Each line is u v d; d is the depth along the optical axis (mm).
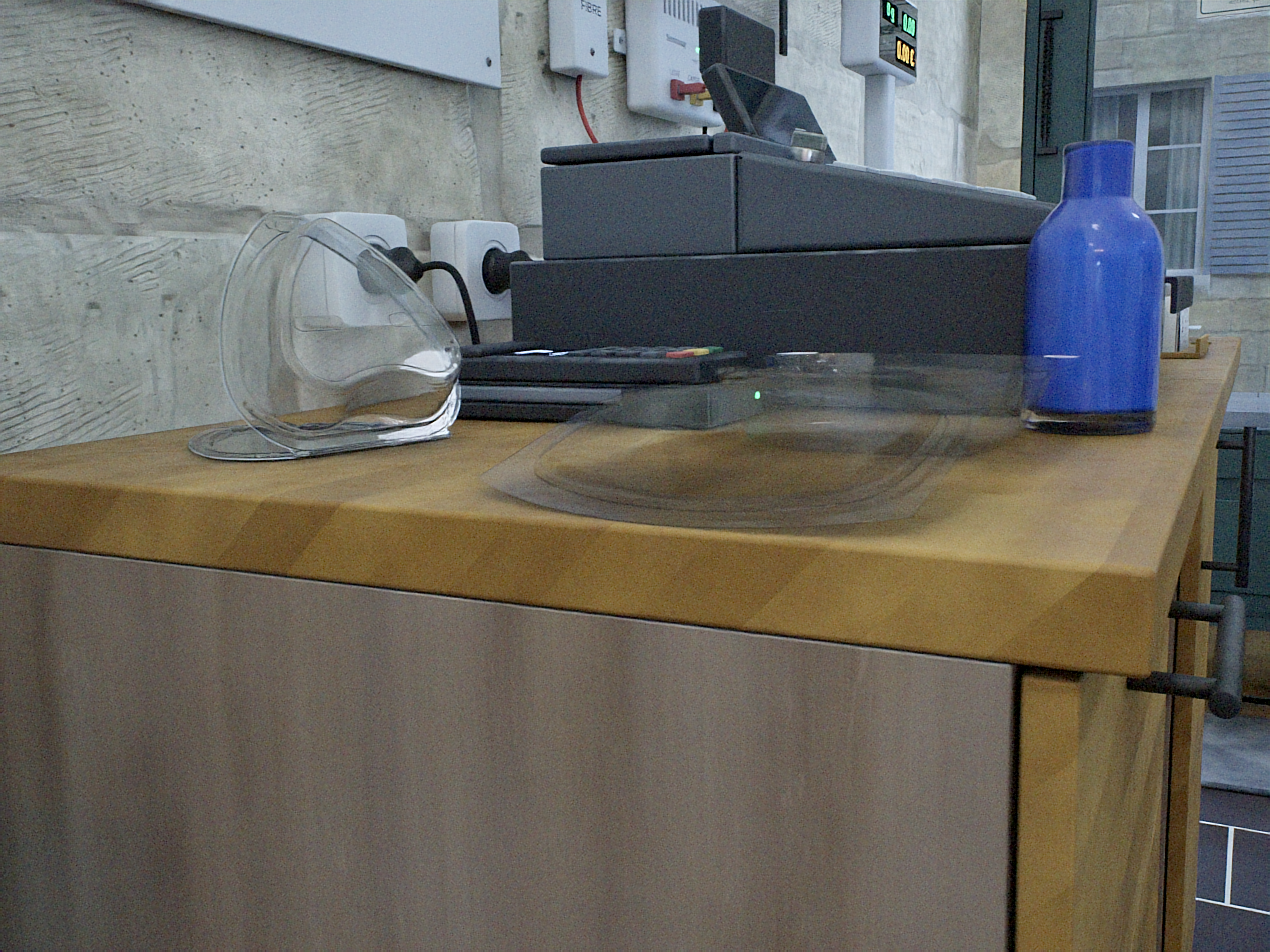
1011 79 2841
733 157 819
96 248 729
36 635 600
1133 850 609
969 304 746
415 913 512
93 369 731
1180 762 1273
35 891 630
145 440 724
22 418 691
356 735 513
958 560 384
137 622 565
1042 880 391
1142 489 489
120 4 738
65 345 713
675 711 440
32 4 687
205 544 537
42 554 589
